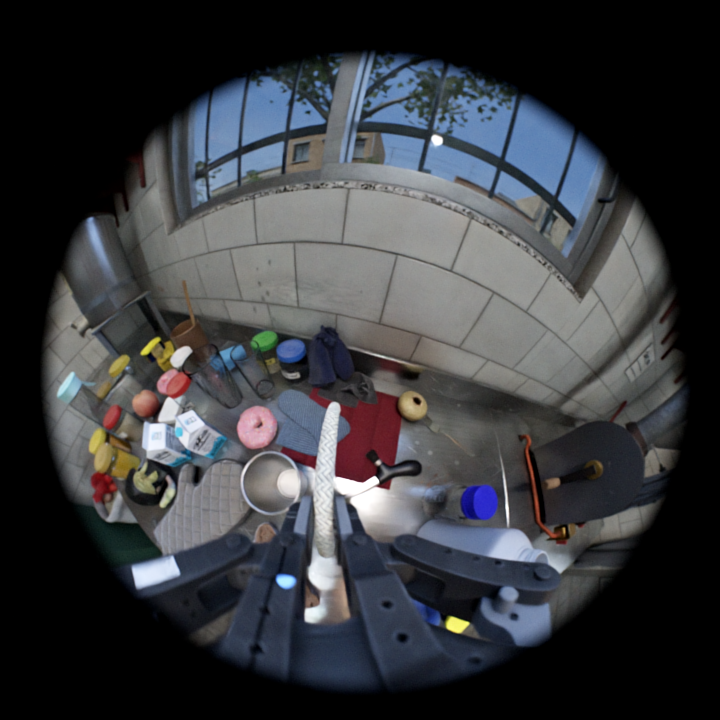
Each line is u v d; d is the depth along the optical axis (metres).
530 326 0.225
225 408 0.294
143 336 0.358
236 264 0.250
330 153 0.109
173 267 0.234
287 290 0.297
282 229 0.196
